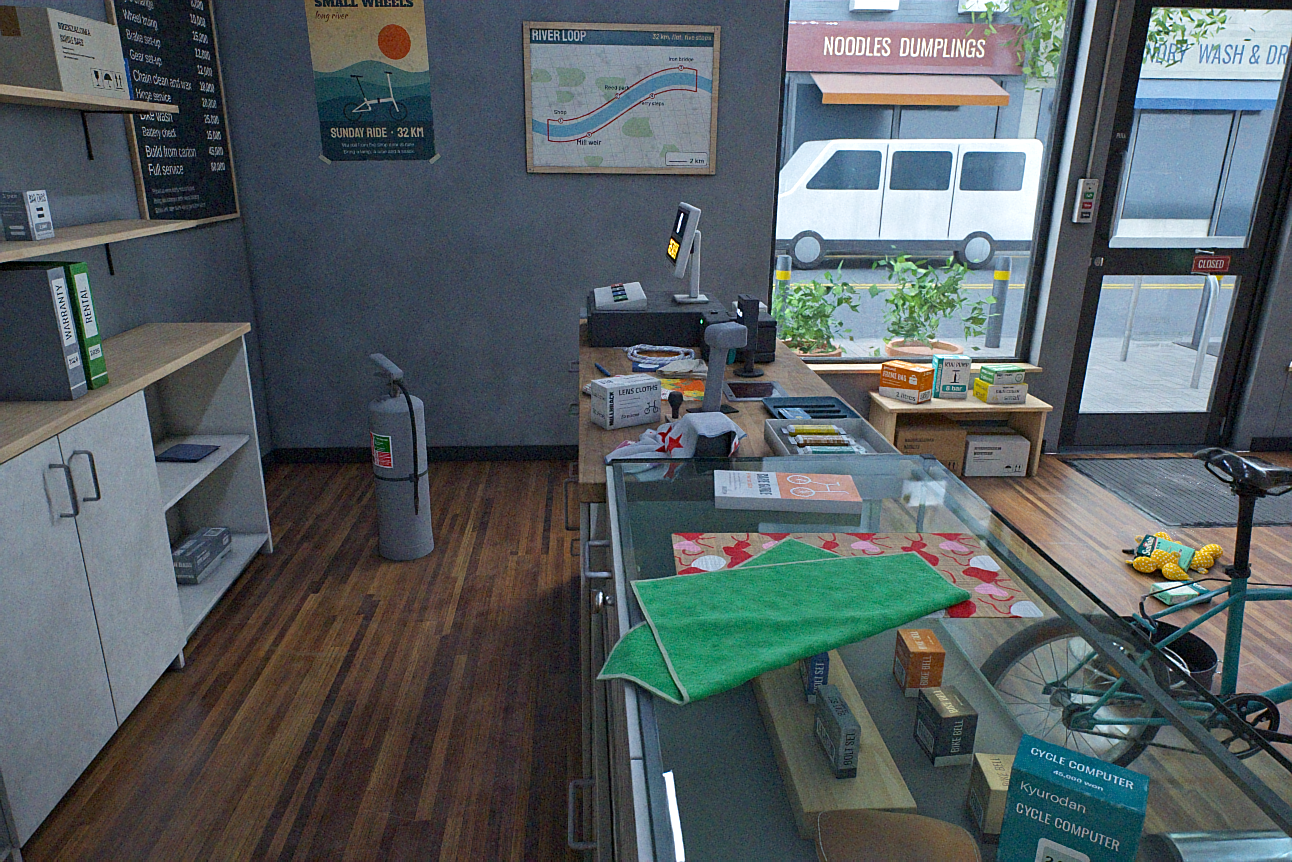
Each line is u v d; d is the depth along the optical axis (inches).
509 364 163.43
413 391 163.79
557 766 84.86
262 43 143.67
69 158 100.91
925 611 36.79
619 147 152.28
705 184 155.59
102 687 82.55
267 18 142.57
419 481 125.27
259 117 147.14
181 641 98.66
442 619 111.30
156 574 93.04
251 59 144.30
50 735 74.55
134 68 114.63
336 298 157.42
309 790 81.36
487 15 144.64
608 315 96.15
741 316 83.46
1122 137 160.99
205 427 122.32
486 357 162.71
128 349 102.25
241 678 98.45
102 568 82.68
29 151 93.66
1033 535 138.35
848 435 65.90
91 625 80.79
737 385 81.37
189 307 131.07
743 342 71.22
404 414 120.89
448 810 79.05
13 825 69.95
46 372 80.27
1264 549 134.47
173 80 125.53
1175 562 125.82
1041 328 169.20
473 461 168.47
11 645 69.59
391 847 74.81
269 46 143.88
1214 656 98.61
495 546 132.13
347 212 152.89
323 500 148.81
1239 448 179.54
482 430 167.13
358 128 148.68
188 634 102.01
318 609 113.41
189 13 130.98
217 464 112.18
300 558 127.54
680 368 84.93
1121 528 141.42
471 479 159.16
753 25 147.92
